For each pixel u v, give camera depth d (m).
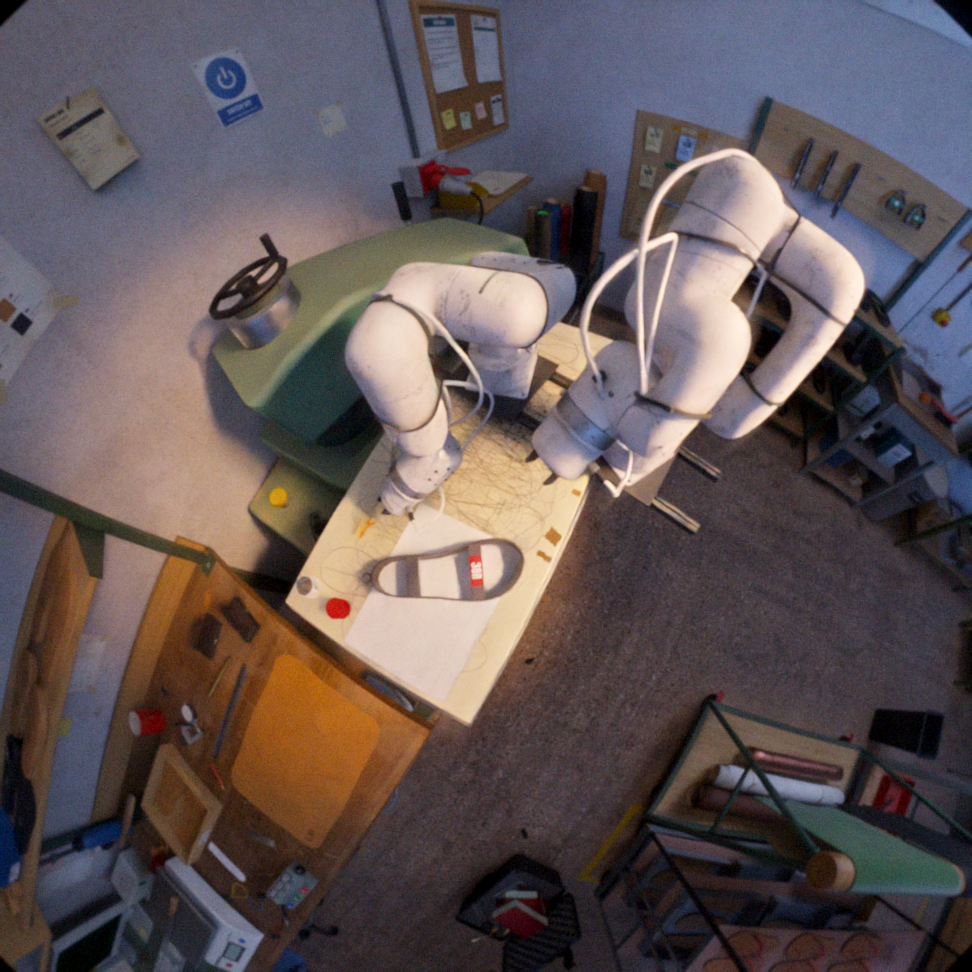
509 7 0.494
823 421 1.271
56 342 0.265
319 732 0.574
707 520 1.506
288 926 0.336
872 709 0.905
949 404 0.730
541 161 1.238
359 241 0.626
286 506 0.866
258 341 0.473
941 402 0.687
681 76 0.550
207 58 0.178
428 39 0.450
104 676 0.490
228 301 0.589
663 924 0.435
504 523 0.607
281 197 0.542
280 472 0.914
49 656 0.245
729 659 1.246
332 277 0.514
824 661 1.115
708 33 0.346
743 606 1.325
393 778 0.533
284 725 0.580
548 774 1.172
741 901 0.421
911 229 0.417
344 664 1.238
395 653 0.541
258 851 0.441
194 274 0.475
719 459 1.612
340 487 0.728
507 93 0.872
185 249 0.423
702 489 1.566
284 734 0.572
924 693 0.796
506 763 1.212
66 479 0.363
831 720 0.972
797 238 0.164
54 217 0.161
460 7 0.399
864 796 0.594
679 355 0.230
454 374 0.708
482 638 0.539
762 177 0.126
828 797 0.649
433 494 0.641
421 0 0.322
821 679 1.083
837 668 1.077
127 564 0.555
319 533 0.831
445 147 0.849
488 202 0.976
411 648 0.543
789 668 1.156
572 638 1.395
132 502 0.541
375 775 0.537
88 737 0.411
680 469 1.618
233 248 0.523
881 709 0.854
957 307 0.447
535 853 1.005
